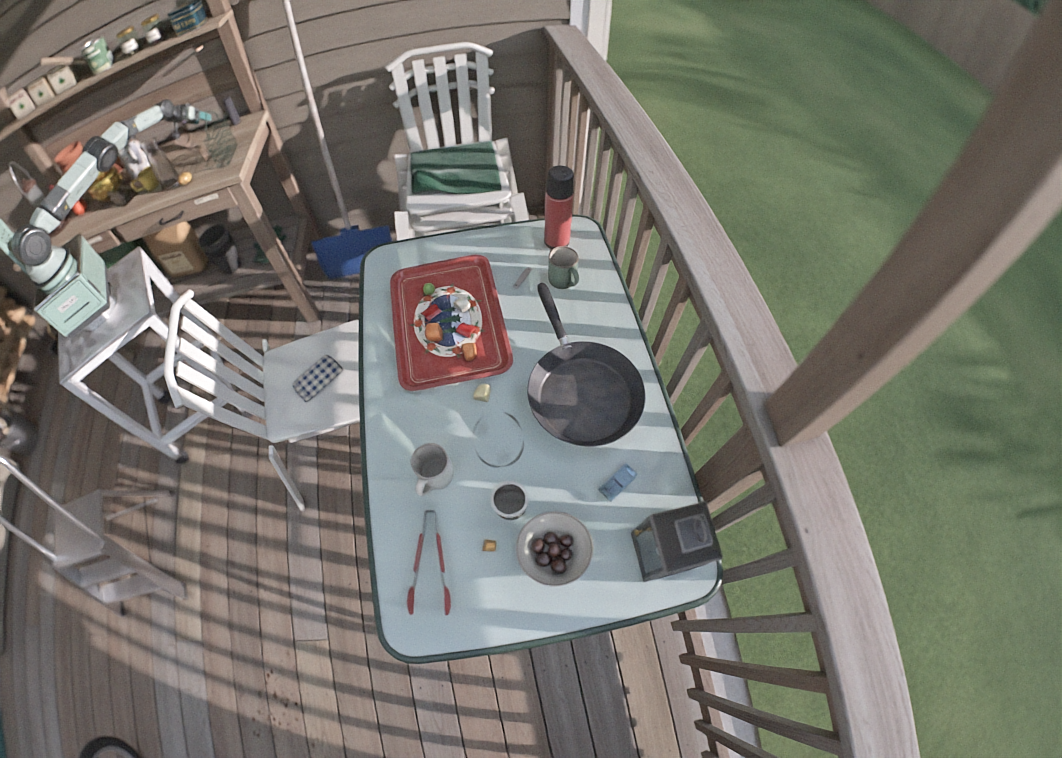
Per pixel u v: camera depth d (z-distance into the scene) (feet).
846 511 2.201
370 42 5.003
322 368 4.969
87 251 3.639
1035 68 0.600
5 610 4.300
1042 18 0.502
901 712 1.616
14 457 5.693
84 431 6.024
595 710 4.442
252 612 4.886
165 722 4.004
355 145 6.351
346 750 4.135
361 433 3.592
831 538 2.134
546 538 3.103
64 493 5.471
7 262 5.511
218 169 4.518
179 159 4.748
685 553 2.497
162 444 5.260
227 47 4.244
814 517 2.197
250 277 6.275
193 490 5.635
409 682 4.594
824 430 2.306
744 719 2.965
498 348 3.945
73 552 3.760
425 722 4.364
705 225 3.237
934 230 1.171
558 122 6.202
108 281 4.234
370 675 4.646
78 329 3.639
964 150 0.953
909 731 1.552
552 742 4.265
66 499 5.410
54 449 5.828
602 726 4.345
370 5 4.552
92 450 5.861
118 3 3.232
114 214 4.303
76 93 3.859
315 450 5.976
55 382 6.506
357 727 4.288
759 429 2.471
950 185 1.052
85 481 5.590
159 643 4.537
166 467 5.784
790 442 2.334
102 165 3.332
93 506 4.060
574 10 5.080
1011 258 1.032
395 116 6.081
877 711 1.645
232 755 3.931
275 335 6.902
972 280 1.116
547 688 4.581
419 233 5.999
